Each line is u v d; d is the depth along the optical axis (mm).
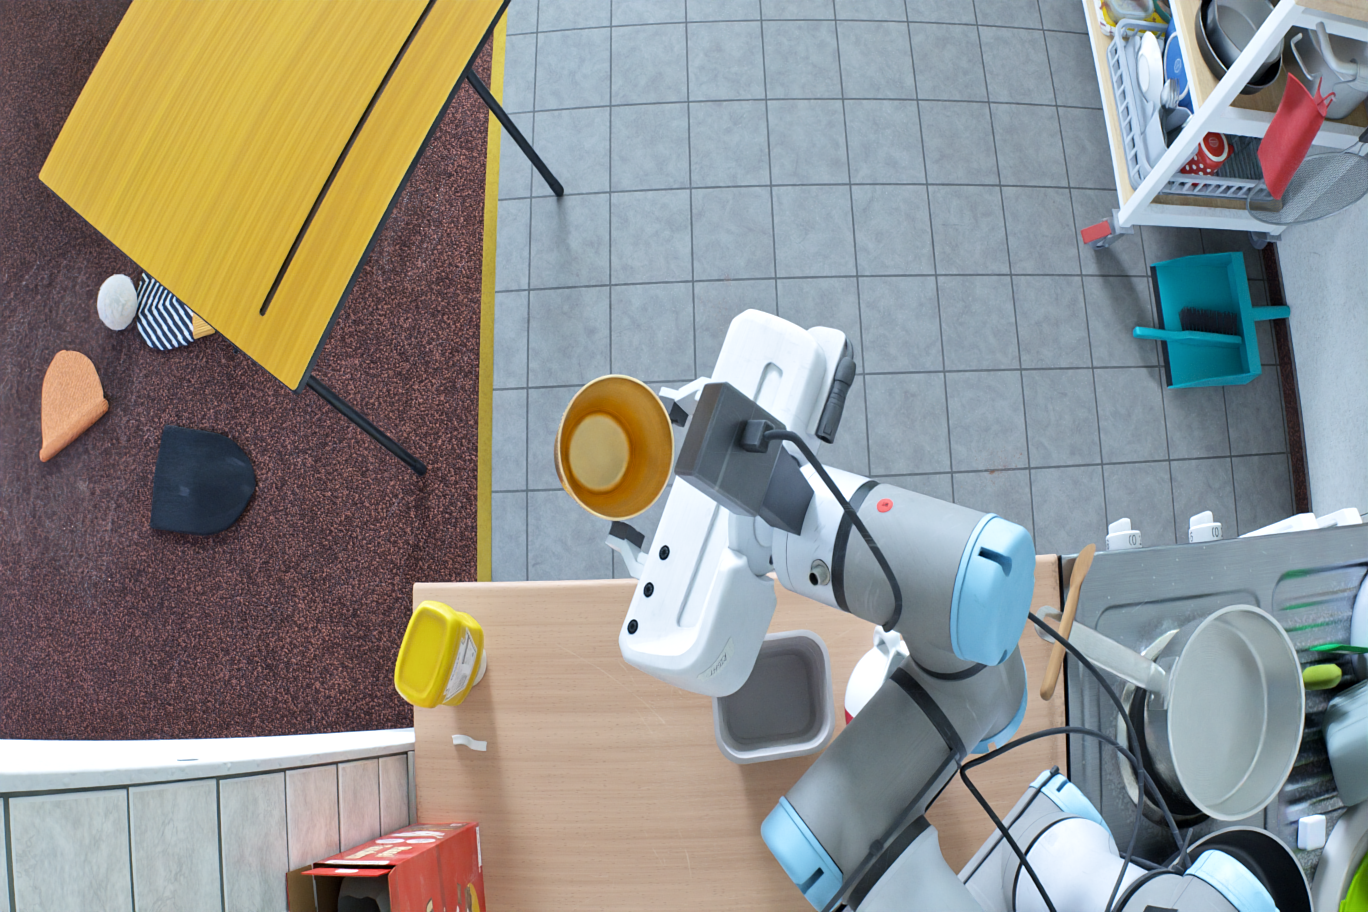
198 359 1869
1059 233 1906
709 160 1934
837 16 1997
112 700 1736
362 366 1862
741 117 1952
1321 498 1702
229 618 1771
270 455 1831
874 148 1939
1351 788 769
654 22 1995
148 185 1149
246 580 1785
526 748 864
